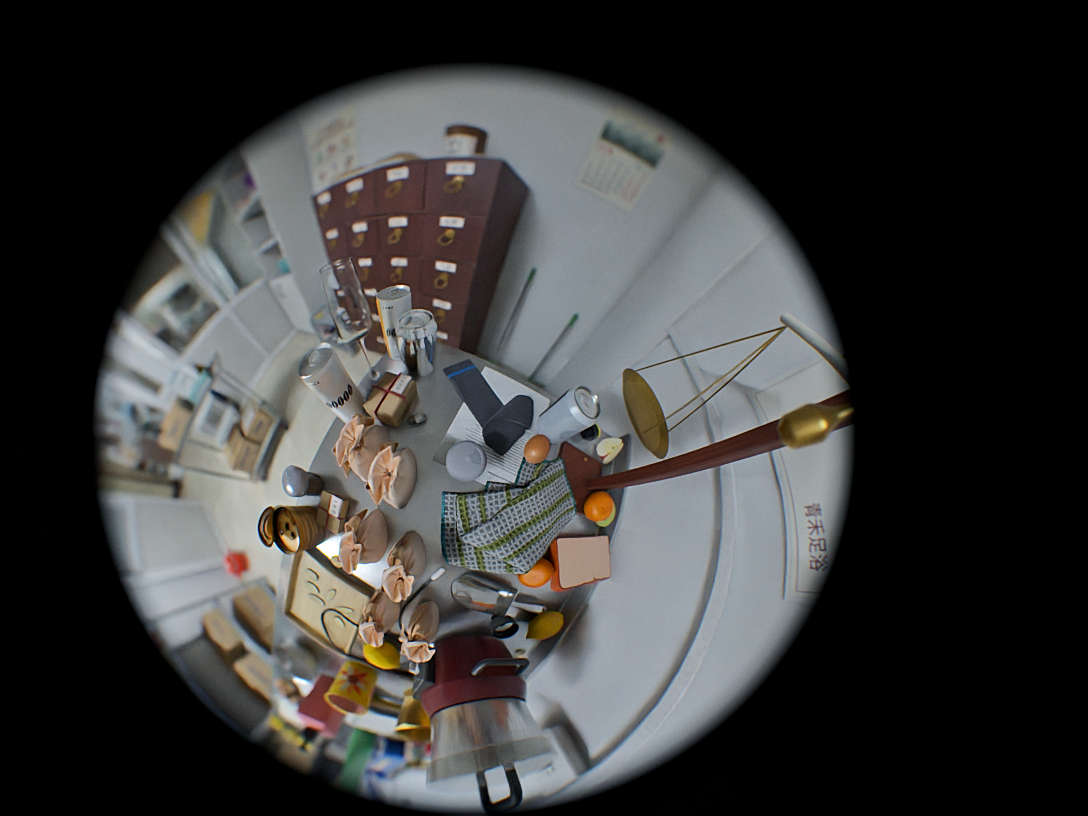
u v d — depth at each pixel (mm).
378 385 263
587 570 201
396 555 165
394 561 185
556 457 326
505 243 447
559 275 558
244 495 632
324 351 150
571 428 250
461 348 912
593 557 218
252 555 475
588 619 160
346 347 1199
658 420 160
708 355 104
